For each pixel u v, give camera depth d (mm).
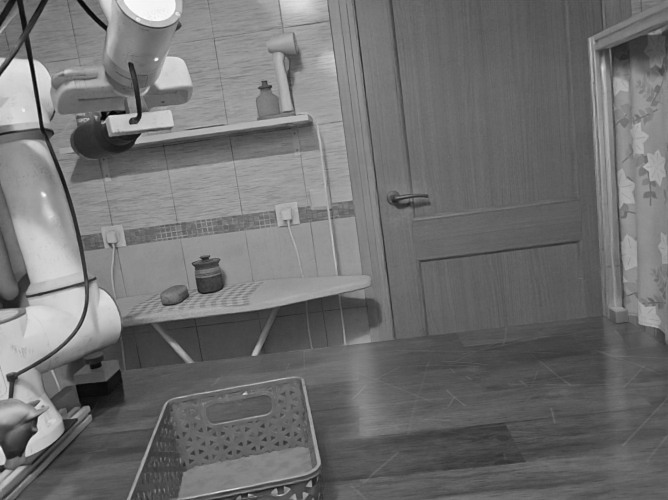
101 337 1000
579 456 738
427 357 1145
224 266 2152
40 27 2022
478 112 2041
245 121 2058
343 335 2185
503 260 2130
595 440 770
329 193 2090
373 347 1244
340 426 906
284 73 1921
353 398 1002
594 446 756
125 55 717
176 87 841
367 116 2046
